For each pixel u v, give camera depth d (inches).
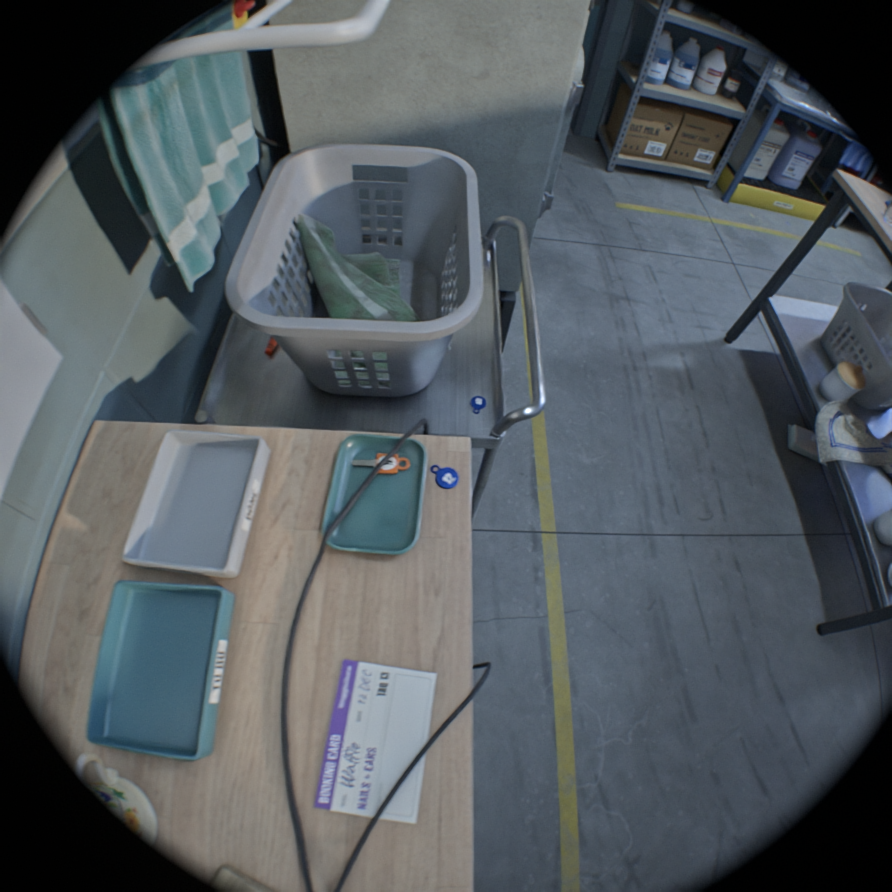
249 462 20.84
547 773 44.00
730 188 98.92
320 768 15.40
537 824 41.50
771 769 44.85
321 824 14.47
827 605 55.15
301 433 22.10
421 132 39.36
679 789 43.74
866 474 52.00
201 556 18.52
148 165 16.15
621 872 39.32
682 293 82.63
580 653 50.32
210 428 21.77
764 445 67.08
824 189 103.74
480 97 36.51
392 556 19.56
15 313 12.97
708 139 95.24
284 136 45.99
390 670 17.27
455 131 39.30
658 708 47.89
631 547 57.13
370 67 34.10
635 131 95.16
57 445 19.02
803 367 60.01
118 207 21.65
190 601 17.58
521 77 34.90
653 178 103.62
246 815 14.29
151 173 16.47
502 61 33.76
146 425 21.51
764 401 71.51
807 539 59.78
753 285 86.76
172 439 20.42
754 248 93.73
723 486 62.78
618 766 44.71
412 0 29.40
